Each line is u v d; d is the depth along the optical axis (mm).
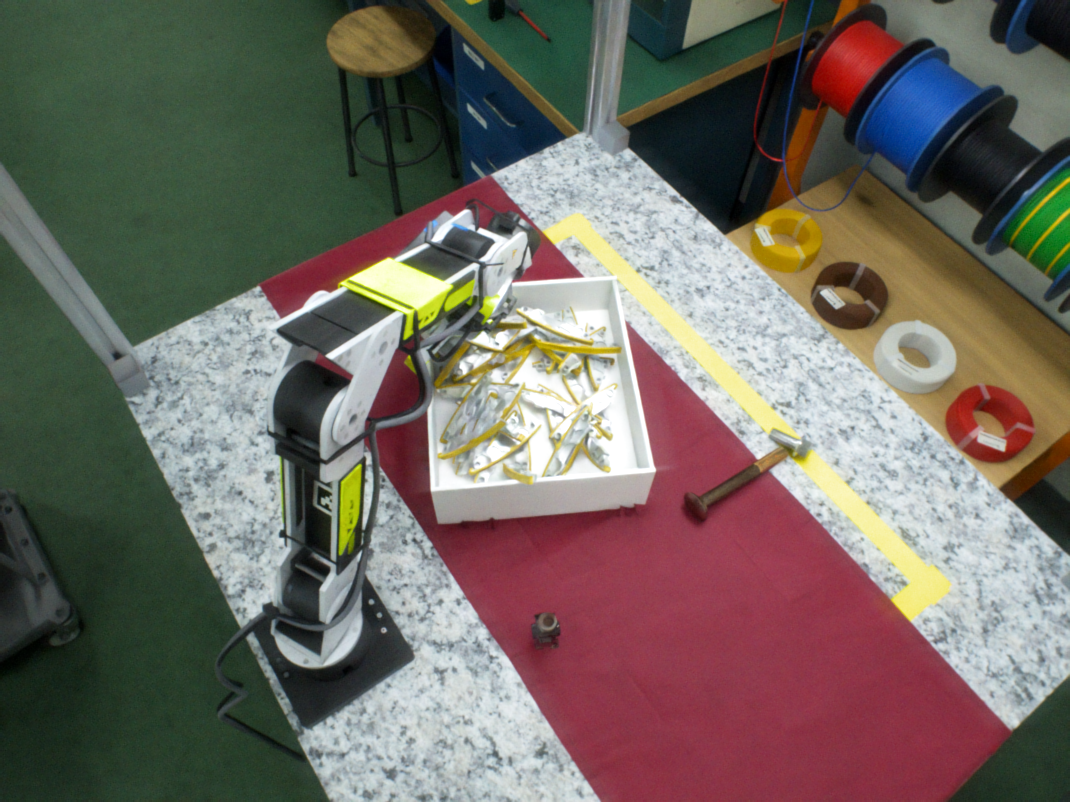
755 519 1006
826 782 848
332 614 782
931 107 1279
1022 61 1480
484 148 2062
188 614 1828
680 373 1120
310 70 2849
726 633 931
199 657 1778
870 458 1053
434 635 928
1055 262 1205
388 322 626
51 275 937
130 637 1799
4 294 2309
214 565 969
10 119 2708
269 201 2509
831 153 1997
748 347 1145
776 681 903
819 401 1099
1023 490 1604
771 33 1681
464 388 1046
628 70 1609
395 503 1014
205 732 1696
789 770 854
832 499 1022
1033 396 1544
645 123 1743
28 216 857
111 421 2091
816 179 2085
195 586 1863
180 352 1131
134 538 1923
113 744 1680
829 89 1413
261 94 2779
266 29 2975
